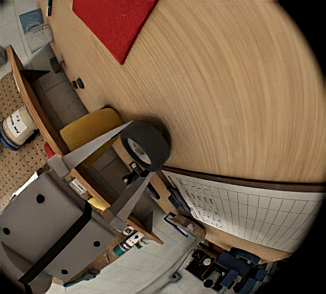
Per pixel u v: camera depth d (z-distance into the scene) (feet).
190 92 0.258
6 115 0.769
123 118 0.667
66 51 0.689
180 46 0.193
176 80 0.266
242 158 0.233
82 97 1.155
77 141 0.523
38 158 1.008
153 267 1.989
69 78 1.137
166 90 0.313
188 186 0.549
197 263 1.603
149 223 1.594
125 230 1.252
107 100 0.679
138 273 1.735
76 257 0.177
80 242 0.202
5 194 0.700
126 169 1.659
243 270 0.298
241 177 0.262
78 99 1.318
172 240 2.277
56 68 0.848
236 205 0.319
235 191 0.294
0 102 0.701
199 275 1.505
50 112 1.140
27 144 0.938
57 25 0.496
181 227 1.125
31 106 0.682
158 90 0.336
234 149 0.244
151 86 0.346
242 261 0.389
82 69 0.671
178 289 1.445
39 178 0.193
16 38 0.667
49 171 0.244
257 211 0.231
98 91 0.699
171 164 0.573
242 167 0.245
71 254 0.174
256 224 0.251
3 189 0.694
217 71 0.174
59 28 0.508
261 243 0.242
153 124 0.476
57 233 0.178
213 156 0.321
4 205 0.656
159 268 2.120
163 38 0.204
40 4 0.408
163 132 0.458
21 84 0.606
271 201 0.171
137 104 0.471
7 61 0.689
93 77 0.621
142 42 0.250
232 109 0.197
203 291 1.028
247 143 0.203
